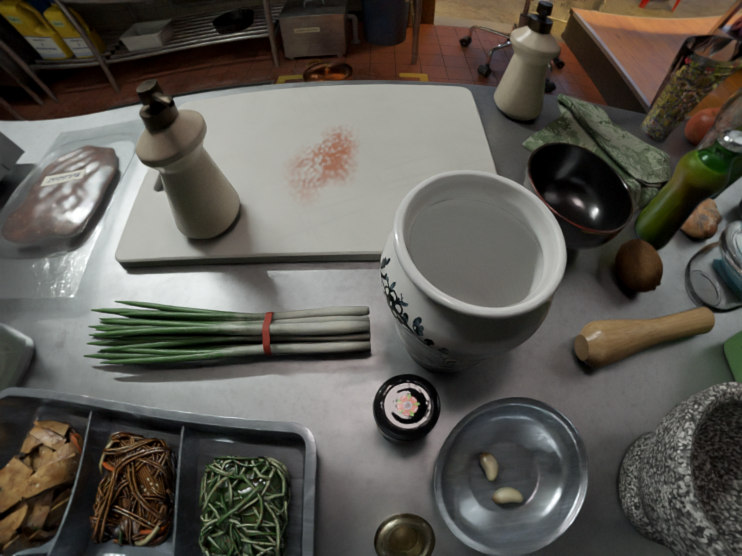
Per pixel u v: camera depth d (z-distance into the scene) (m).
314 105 0.483
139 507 0.241
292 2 1.939
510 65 0.443
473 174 0.241
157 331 0.318
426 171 0.423
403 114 0.472
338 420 0.313
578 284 0.373
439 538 0.265
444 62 2.086
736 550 0.219
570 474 0.268
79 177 0.415
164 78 2.109
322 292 0.369
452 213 0.287
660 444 0.218
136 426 0.299
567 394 0.320
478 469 0.289
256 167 0.428
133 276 0.377
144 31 1.961
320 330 0.319
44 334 0.342
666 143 0.500
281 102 0.488
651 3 2.954
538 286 0.214
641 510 0.246
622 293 0.368
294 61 2.097
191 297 0.366
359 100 0.487
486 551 0.233
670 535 0.193
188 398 0.318
